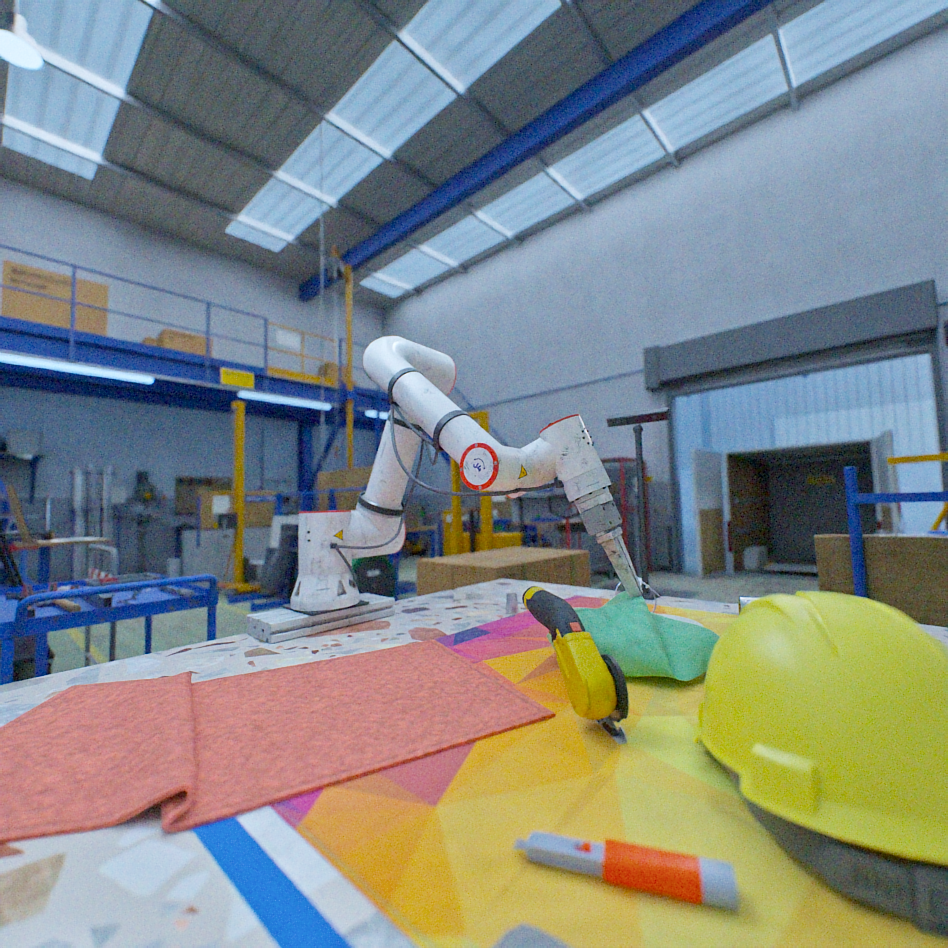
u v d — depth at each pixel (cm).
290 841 36.6
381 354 93.8
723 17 480.2
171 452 886.3
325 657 82.0
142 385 767.2
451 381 111.1
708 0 490.8
